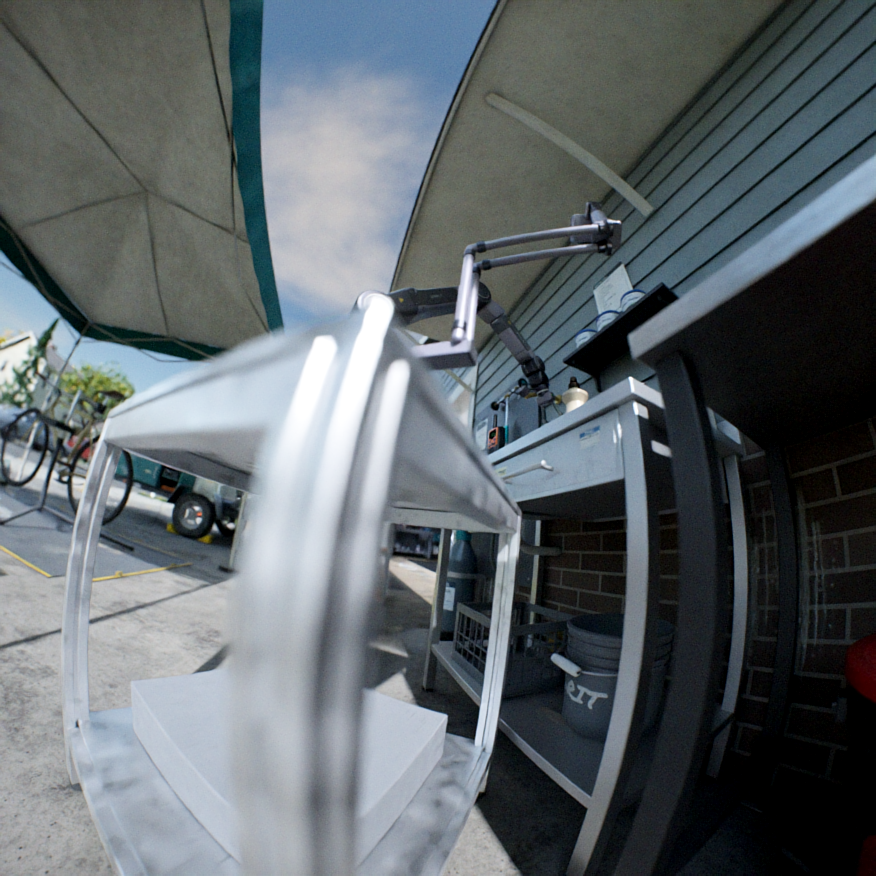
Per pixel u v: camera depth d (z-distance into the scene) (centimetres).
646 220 95.0
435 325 253.7
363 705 8.3
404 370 12.6
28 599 31.6
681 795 10.7
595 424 47.0
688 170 69.9
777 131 31.2
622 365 104.5
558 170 115.3
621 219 110.4
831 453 32.9
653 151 87.1
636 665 27.2
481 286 76.8
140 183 103.3
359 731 7.8
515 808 32.0
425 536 865.1
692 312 23.1
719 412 37.6
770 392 29.4
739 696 33.3
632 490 37.1
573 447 51.3
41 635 25.8
